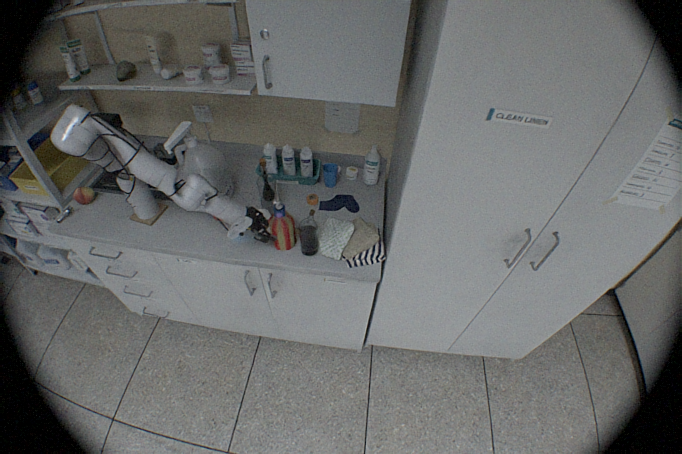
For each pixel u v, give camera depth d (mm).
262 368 1671
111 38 1174
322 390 1607
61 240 1574
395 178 1129
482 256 1034
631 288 1821
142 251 1213
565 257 989
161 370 1618
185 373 1620
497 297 1208
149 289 1473
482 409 1550
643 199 774
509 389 1621
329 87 983
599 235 896
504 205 860
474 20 545
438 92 656
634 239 889
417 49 889
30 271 1918
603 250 943
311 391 1601
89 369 1570
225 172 1232
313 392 1598
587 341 1811
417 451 1411
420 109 724
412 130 822
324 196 1360
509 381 1652
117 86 1087
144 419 1432
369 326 1586
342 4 805
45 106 1183
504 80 617
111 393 1498
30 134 1058
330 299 1292
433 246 1026
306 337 1632
